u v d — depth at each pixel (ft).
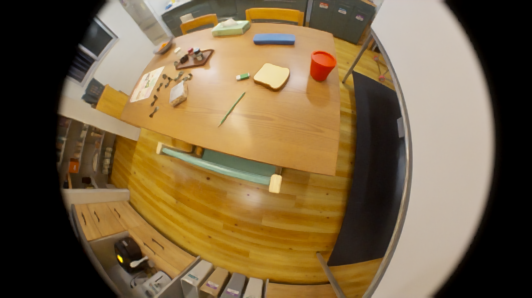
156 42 4.727
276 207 3.300
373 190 2.596
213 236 3.056
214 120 1.423
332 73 1.560
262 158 1.315
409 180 0.961
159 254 1.818
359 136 2.934
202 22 2.078
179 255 2.292
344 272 2.553
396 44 1.092
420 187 0.745
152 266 1.479
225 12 3.916
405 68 1.040
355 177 2.706
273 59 1.625
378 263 2.460
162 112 1.498
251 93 1.490
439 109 0.571
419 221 0.595
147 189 3.351
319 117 1.404
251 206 3.314
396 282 0.418
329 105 1.438
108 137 3.456
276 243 3.027
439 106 0.567
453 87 0.354
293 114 1.415
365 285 2.192
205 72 1.623
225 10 3.790
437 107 0.596
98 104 1.535
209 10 3.637
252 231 3.131
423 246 0.405
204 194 3.384
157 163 3.609
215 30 1.735
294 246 2.986
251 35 1.820
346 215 2.498
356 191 2.624
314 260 2.811
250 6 3.646
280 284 2.373
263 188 3.428
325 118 1.400
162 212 3.163
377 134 2.937
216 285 1.837
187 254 2.542
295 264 2.802
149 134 3.908
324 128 1.374
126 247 1.200
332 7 3.257
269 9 1.782
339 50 4.688
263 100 1.463
